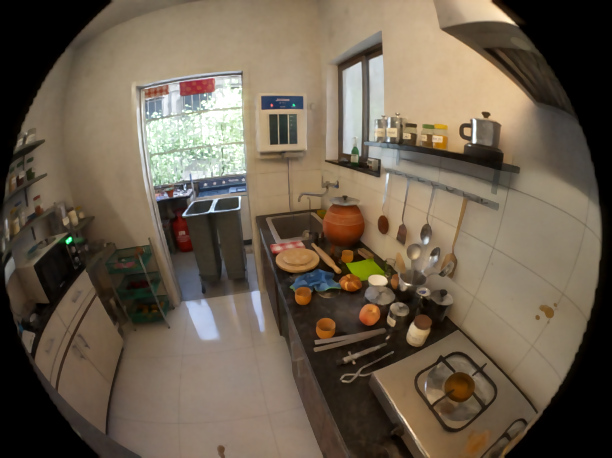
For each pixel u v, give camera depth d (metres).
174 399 1.130
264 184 1.843
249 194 1.832
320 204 2.062
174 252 3.001
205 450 0.836
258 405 1.180
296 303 0.924
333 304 0.912
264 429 1.024
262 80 1.501
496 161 0.406
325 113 1.661
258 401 1.207
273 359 1.536
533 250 0.416
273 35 1.354
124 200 1.521
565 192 0.285
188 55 1.243
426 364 0.505
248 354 1.571
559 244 0.323
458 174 0.665
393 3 0.640
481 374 0.424
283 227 1.914
